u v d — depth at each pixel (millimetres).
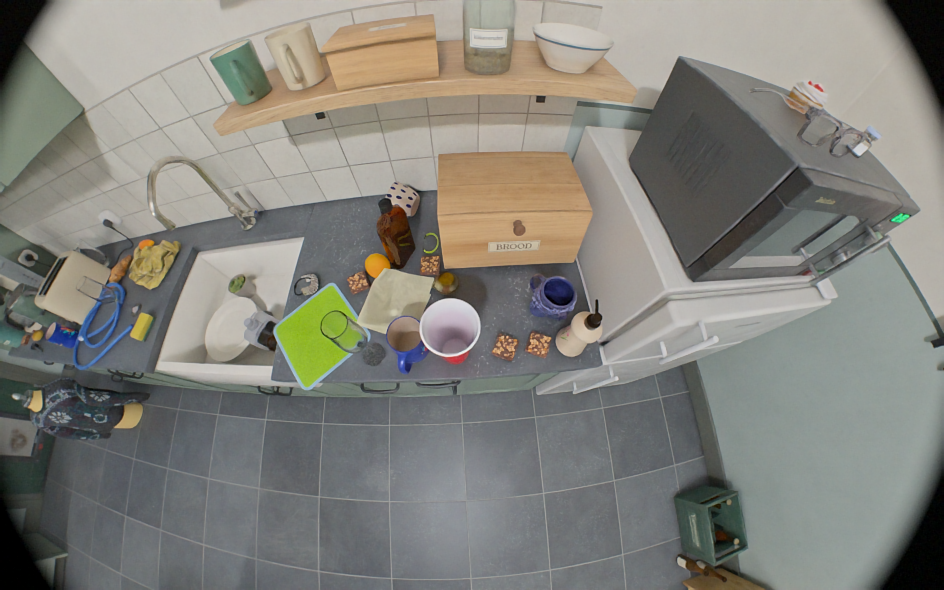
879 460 403
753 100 278
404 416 1384
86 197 611
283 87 404
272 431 1323
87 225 724
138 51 342
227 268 928
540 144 732
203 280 853
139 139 514
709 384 1246
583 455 1270
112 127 455
